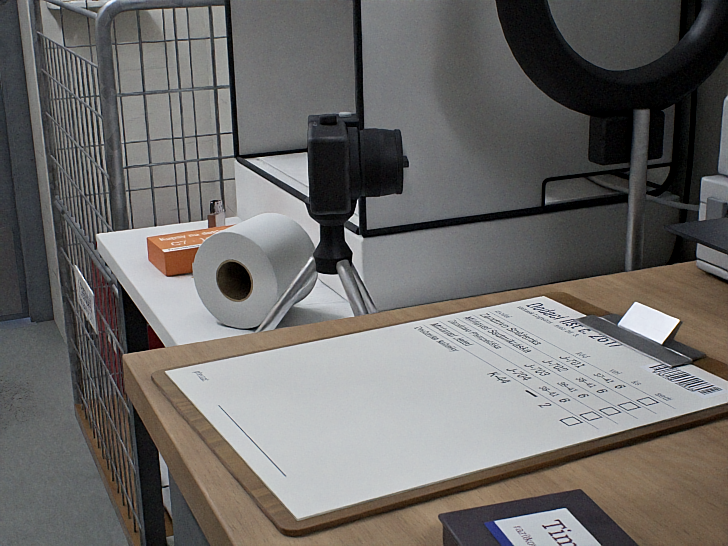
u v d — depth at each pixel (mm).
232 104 1483
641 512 530
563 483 559
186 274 1289
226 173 3101
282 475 565
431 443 596
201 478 574
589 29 1160
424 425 617
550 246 1204
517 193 1179
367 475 563
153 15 3035
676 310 801
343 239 990
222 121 3063
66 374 2967
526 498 514
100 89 1514
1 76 3139
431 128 1119
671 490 549
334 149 910
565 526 489
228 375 694
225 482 569
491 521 495
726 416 628
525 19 961
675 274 881
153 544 1587
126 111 3077
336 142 908
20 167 3227
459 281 1172
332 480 559
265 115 1507
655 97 1035
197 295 1214
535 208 1190
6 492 2348
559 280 1221
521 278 1201
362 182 940
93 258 1852
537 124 1166
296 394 663
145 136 3117
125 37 3022
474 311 796
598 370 686
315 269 997
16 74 3153
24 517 2245
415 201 1134
